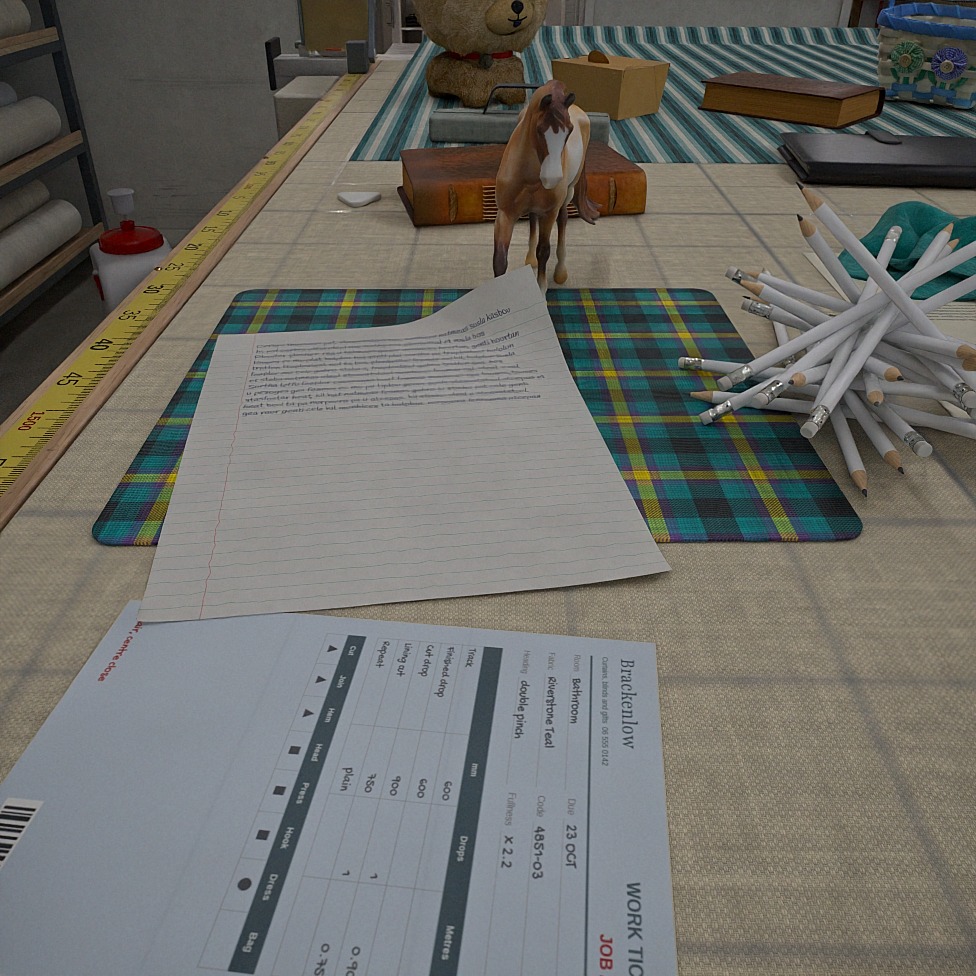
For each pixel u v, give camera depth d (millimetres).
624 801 270
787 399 479
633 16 3090
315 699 305
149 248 2395
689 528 389
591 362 535
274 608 345
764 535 385
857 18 5655
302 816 265
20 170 2719
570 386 506
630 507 402
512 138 532
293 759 283
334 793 272
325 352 545
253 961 228
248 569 365
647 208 829
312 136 1100
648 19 3094
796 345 431
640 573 359
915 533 390
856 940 234
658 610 346
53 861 252
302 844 257
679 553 377
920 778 279
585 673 316
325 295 628
